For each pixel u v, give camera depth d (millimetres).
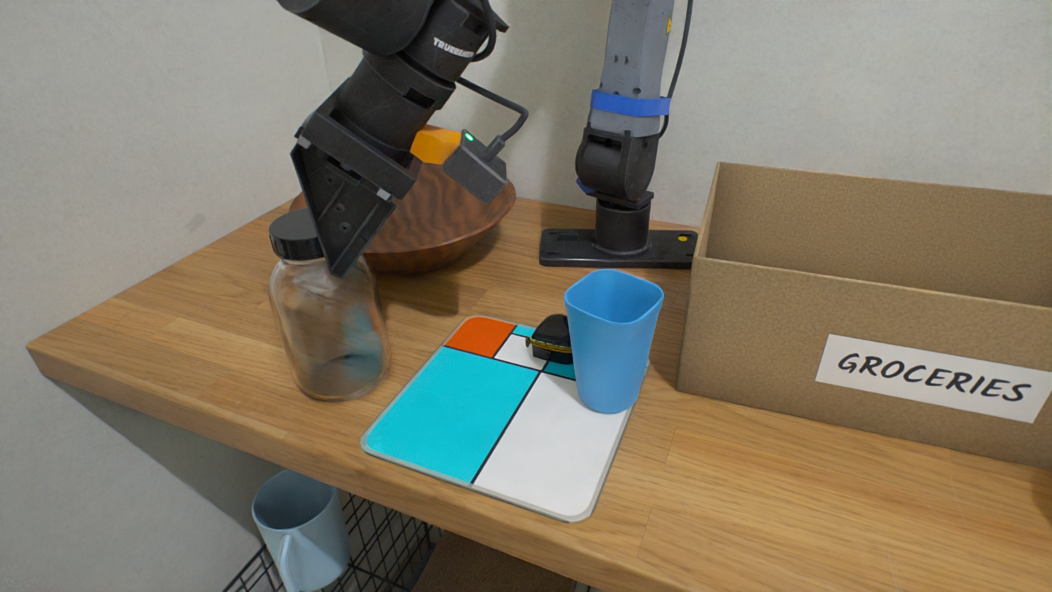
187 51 668
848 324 421
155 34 632
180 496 777
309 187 403
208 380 523
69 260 597
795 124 656
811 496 413
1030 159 588
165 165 670
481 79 777
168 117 662
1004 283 562
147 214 662
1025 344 388
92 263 618
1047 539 383
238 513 878
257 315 605
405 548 1252
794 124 656
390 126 387
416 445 453
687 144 713
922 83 592
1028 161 590
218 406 496
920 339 409
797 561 372
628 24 559
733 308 444
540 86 750
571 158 783
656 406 488
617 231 657
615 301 483
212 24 689
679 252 679
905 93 602
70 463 638
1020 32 544
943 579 362
